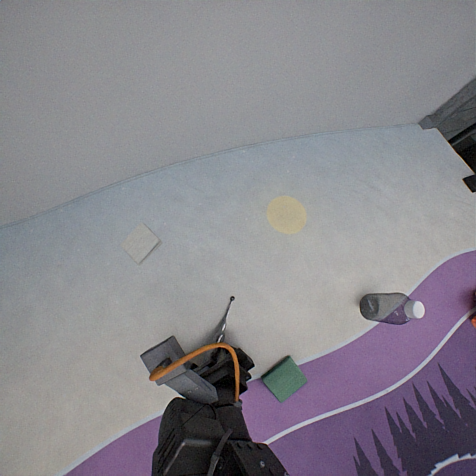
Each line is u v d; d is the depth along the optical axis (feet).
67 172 1.104
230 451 0.487
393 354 1.190
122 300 1.200
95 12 0.551
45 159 0.944
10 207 1.150
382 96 1.355
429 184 1.637
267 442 1.007
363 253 1.385
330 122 1.566
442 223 1.522
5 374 1.016
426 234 1.474
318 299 1.278
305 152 1.601
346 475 0.977
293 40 0.809
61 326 1.114
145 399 1.039
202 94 0.993
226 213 1.405
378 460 1.006
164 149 1.310
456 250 1.454
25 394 0.993
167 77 0.823
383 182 1.583
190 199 1.419
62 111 0.763
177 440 0.461
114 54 0.649
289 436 1.023
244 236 1.366
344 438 1.028
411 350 1.201
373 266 1.362
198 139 1.338
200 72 0.857
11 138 0.788
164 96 0.921
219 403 0.728
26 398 0.989
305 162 1.571
